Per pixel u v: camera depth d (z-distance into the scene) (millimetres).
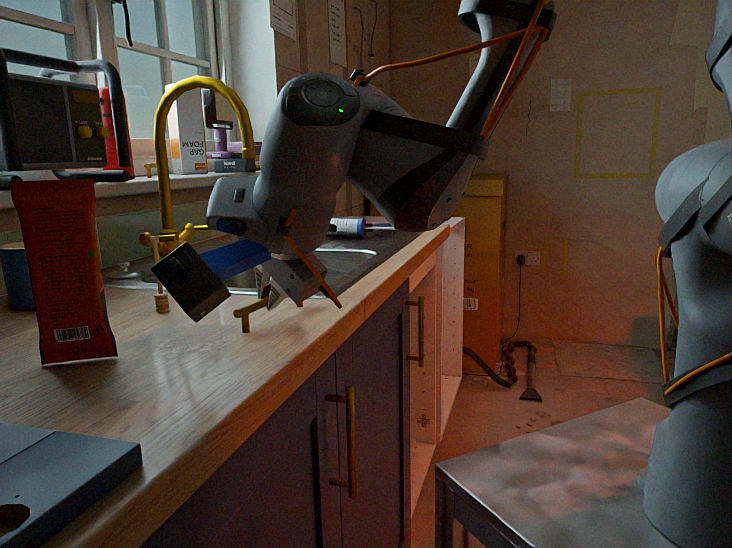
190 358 614
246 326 696
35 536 314
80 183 571
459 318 2396
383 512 1142
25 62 995
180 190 1384
